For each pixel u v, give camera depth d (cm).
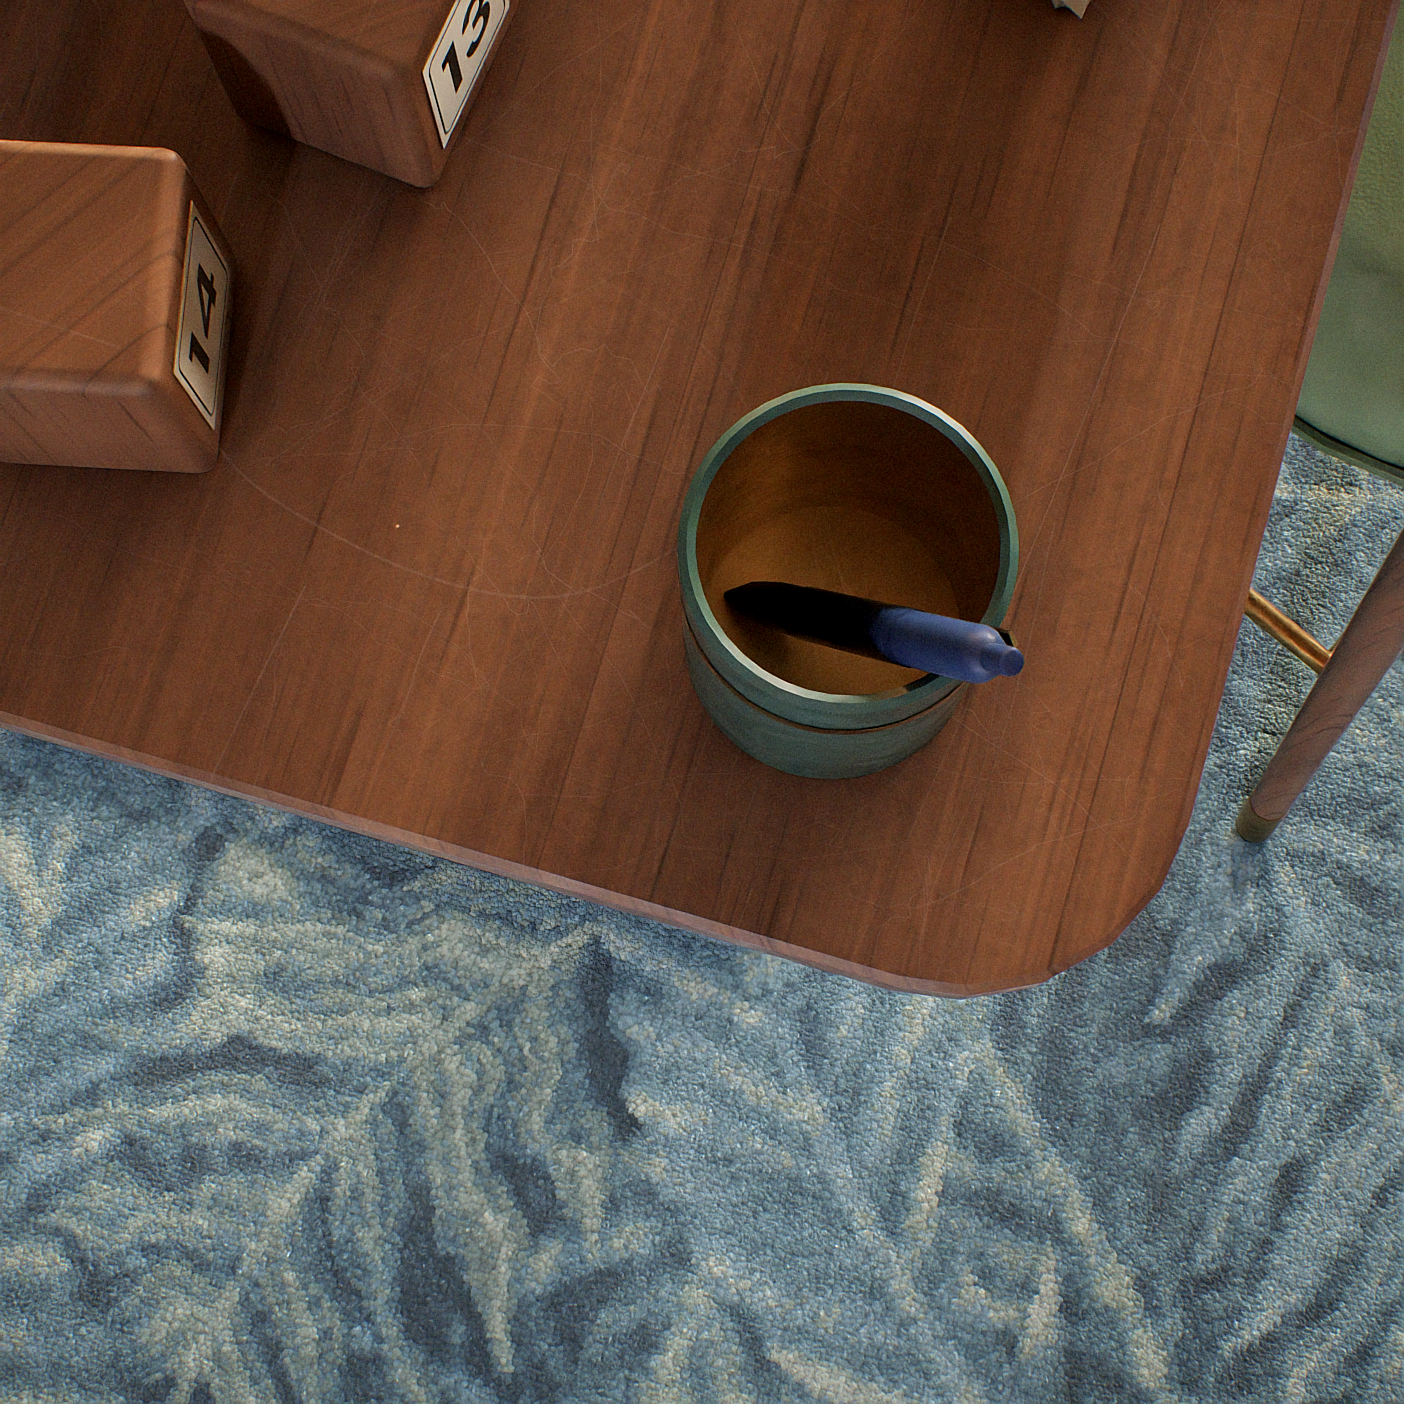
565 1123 147.2
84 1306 145.7
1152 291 62.6
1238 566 61.1
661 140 63.7
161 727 60.9
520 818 60.2
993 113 63.7
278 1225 146.4
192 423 58.9
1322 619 152.4
